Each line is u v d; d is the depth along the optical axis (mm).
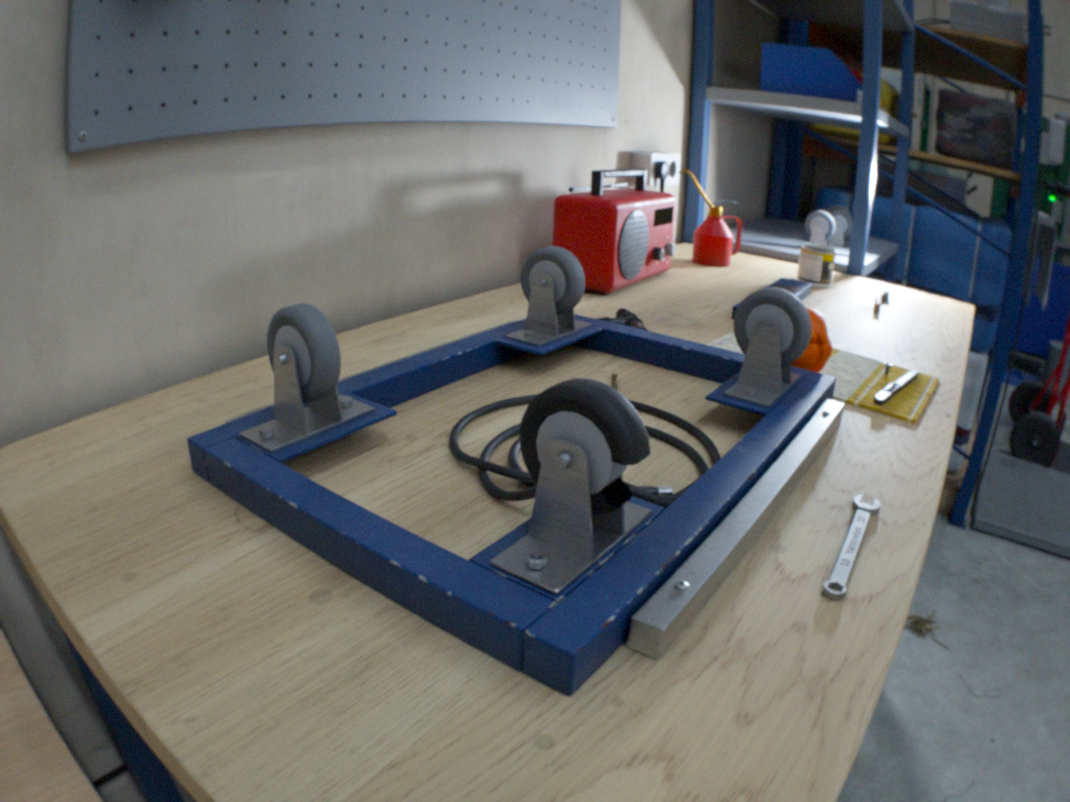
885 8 1447
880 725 1348
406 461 557
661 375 761
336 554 415
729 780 276
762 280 1276
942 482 542
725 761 287
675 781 277
